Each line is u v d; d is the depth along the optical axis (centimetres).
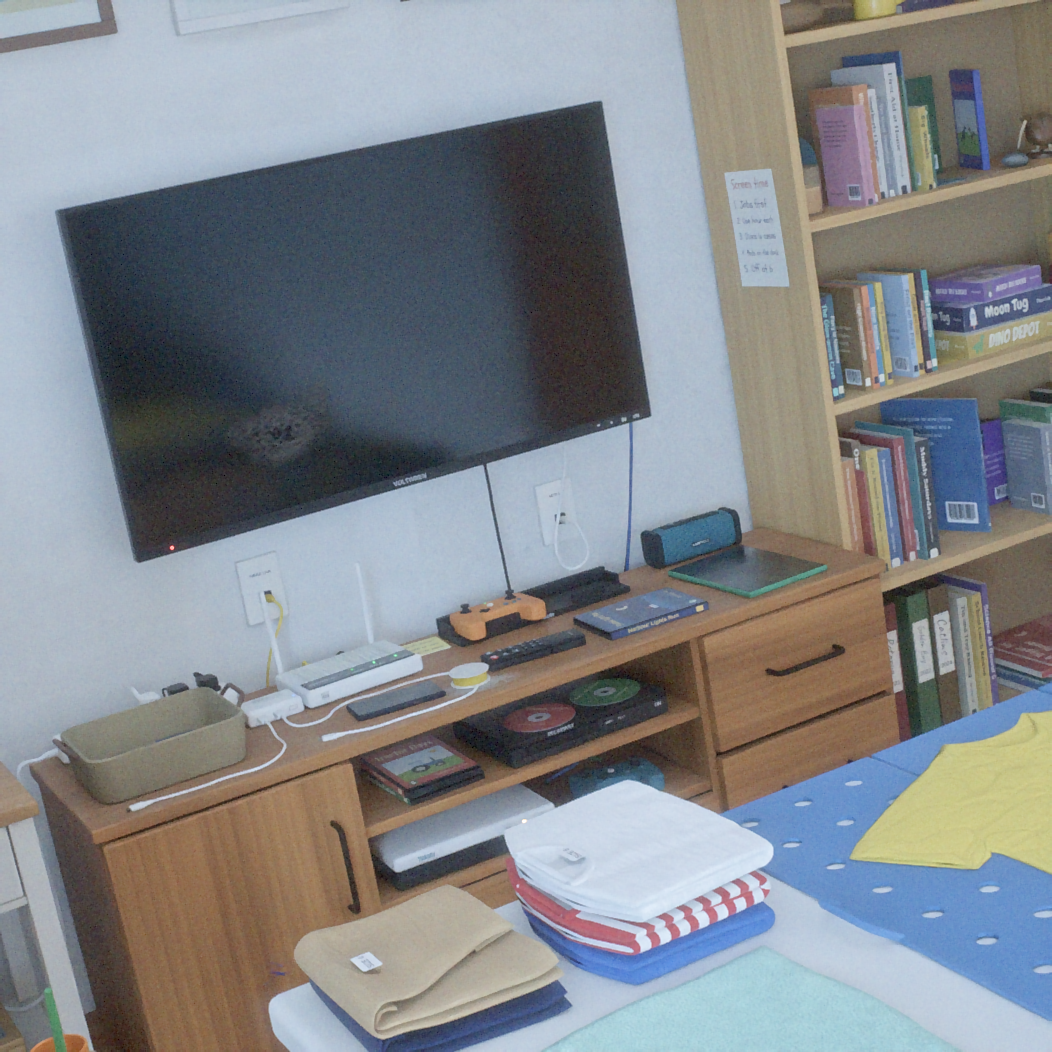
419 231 315.7
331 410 313.1
